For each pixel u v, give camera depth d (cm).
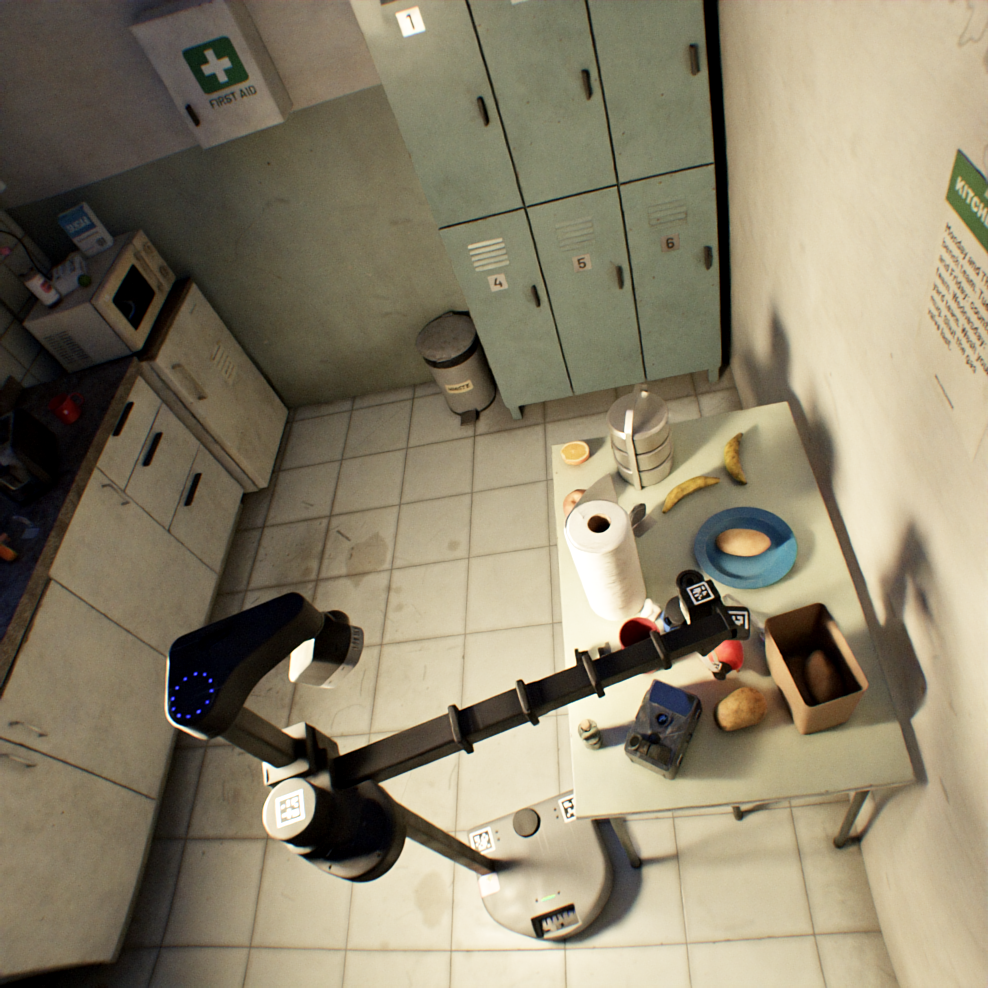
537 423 291.7
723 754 123.7
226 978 190.0
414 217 260.4
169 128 229.8
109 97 221.2
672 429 172.3
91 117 226.2
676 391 281.8
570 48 178.2
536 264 232.2
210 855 213.9
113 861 197.0
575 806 125.0
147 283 252.1
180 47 197.7
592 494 135.0
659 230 222.3
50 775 181.9
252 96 210.0
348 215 259.5
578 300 243.9
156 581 238.2
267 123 217.3
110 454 225.6
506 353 263.1
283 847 210.0
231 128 218.0
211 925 200.2
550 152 201.8
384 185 250.0
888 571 121.5
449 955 180.4
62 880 180.7
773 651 119.4
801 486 152.9
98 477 218.8
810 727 118.1
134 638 223.4
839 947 159.0
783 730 123.5
